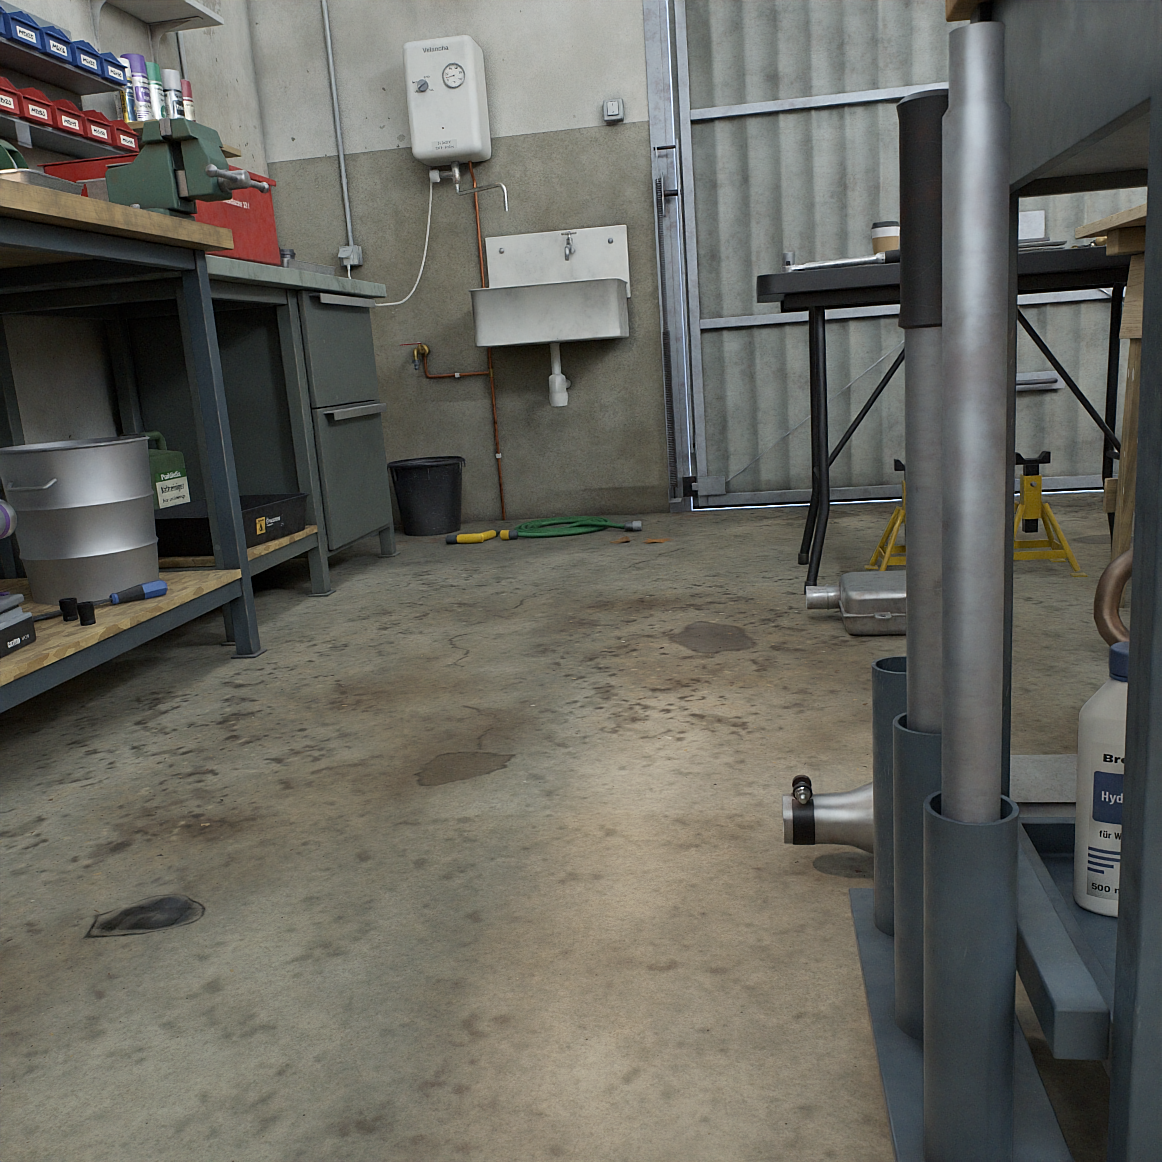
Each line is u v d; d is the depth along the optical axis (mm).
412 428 4059
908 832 689
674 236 3752
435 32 3724
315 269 2962
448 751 1662
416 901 1199
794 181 3656
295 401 2805
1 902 1269
